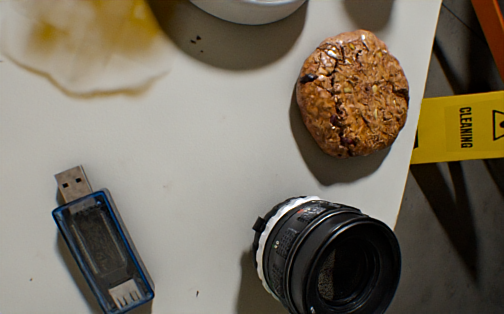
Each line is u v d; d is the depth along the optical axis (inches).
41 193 4.54
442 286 52.99
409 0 7.58
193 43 5.40
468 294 56.62
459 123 38.87
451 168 51.99
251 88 5.90
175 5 5.18
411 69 7.69
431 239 50.69
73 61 4.63
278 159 6.21
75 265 4.79
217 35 5.57
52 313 4.67
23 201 4.44
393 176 7.56
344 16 6.72
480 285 58.16
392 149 7.50
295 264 4.11
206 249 5.70
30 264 4.52
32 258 4.53
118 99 4.95
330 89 5.76
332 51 5.89
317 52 5.94
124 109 5.00
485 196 57.17
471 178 54.82
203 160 5.60
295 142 6.34
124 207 5.08
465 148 38.61
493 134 35.57
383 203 7.46
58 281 4.69
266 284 5.11
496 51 40.70
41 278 4.59
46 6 4.43
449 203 52.28
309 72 5.80
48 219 4.60
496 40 39.78
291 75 6.23
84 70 4.70
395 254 4.50
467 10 51.99
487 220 57.93
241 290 6.03
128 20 4.88
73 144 4.70
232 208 5.87
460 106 38.46
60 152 4.63
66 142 4.66
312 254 3.84
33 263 4.54
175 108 5.35
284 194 6.30
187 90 5.41
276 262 4.52
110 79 4.88
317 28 6.44
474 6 38.93
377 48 6.30
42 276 4.59
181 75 5.35
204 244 5.68
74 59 4.63
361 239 4.58
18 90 4.34
